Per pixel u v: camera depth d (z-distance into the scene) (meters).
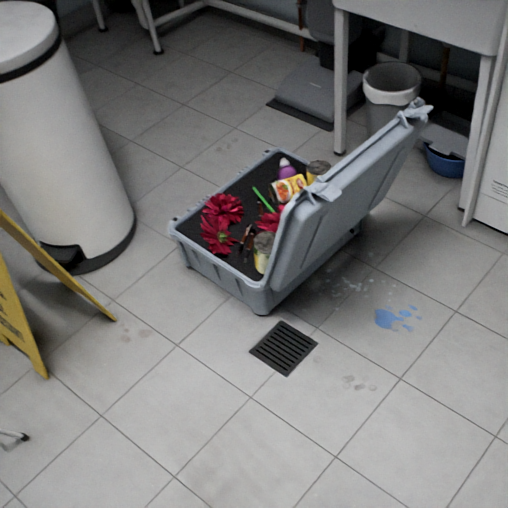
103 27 2.795
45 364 1.709
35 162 1.584
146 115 2.382
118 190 1.865
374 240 1.905
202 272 1.846
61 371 1.691
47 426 1.592
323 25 2.143
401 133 1.379
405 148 1.474
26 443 1.566
